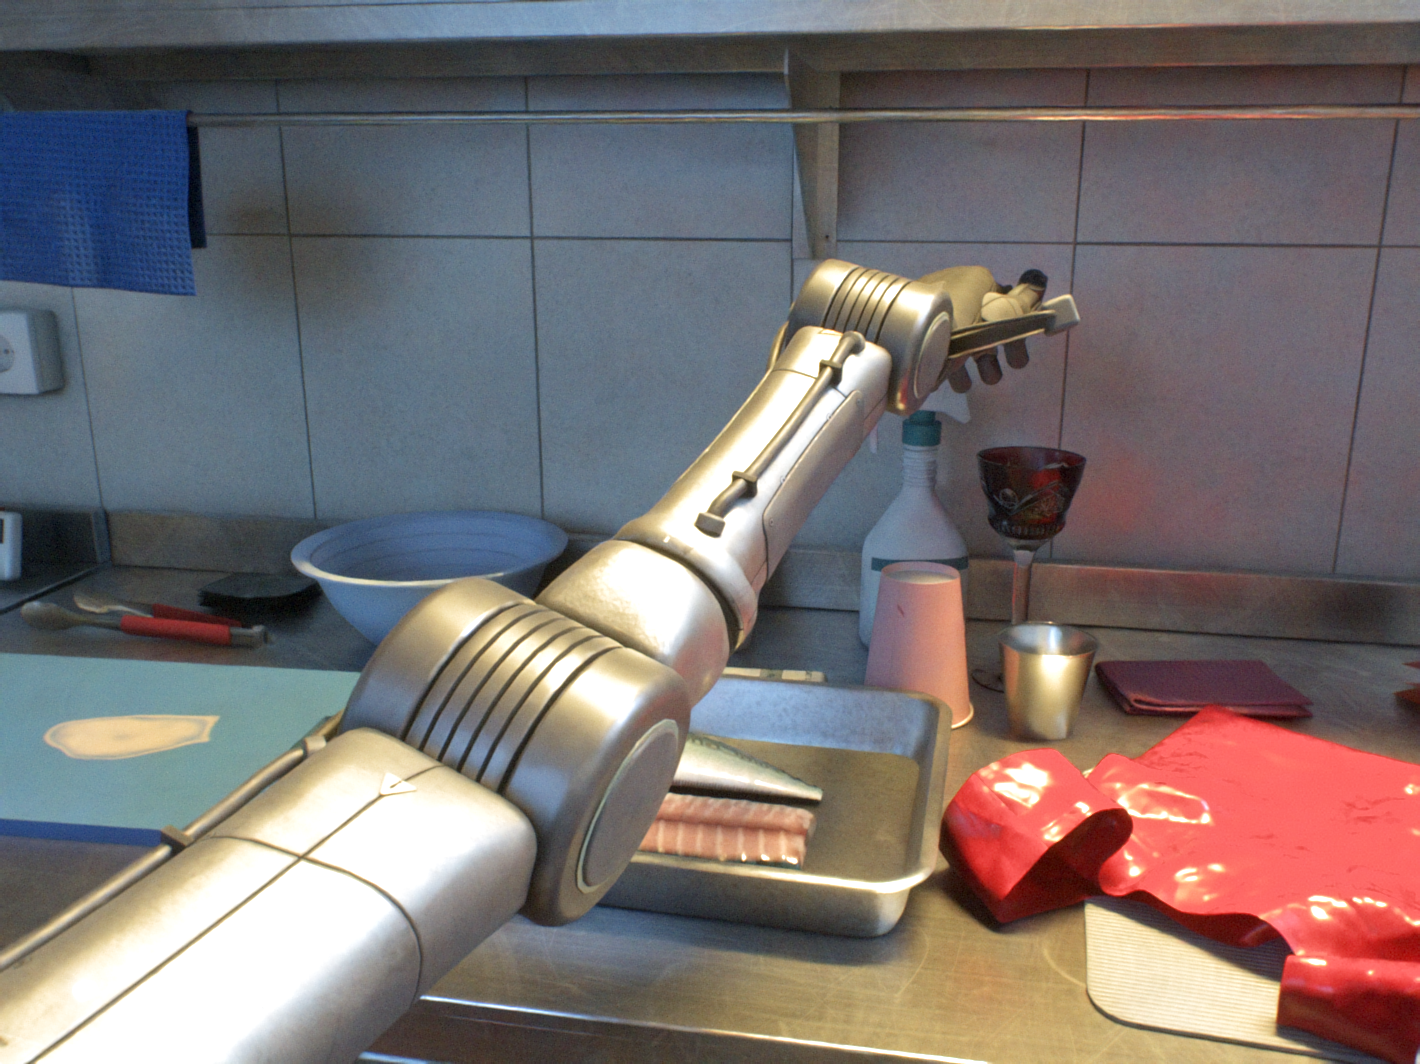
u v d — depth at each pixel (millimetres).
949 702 926
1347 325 1060
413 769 398
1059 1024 600
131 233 954
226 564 1299
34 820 767
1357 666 1055
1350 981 571
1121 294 1087
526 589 1073
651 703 429
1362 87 1011
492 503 1250
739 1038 593
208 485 1303
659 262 1154
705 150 1119
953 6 794
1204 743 872
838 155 1097
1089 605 1144
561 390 1204
